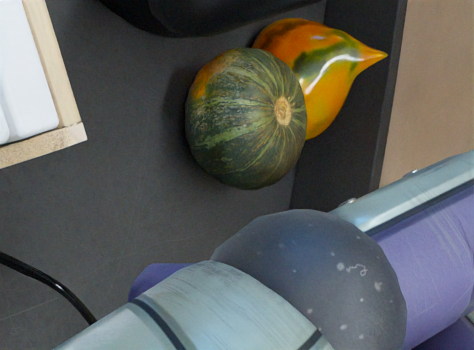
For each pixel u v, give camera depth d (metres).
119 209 0.268
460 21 0.320
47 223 0.239
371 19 0.347
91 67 0.242
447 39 0.325
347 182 0.347
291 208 0.375
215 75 0.246
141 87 0.265
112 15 0.245
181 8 0.169
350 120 0.350
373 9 0.347
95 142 0.251
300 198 0.370
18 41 0.153
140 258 0.283
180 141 0.291
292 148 0.266
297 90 0.262
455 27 0.322
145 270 0.098
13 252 0.230
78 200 0.249
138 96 0.265
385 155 0.347
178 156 0.291
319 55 0.293
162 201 0.288
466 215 0.052
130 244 0.277
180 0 0.168
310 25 0.298
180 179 0.295
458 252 0.051
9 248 0.228
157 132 0.278
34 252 0.237
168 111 0.281
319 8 0.370
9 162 0.169
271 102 0.249
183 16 0.171
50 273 0.245
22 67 0.156
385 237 0.051
